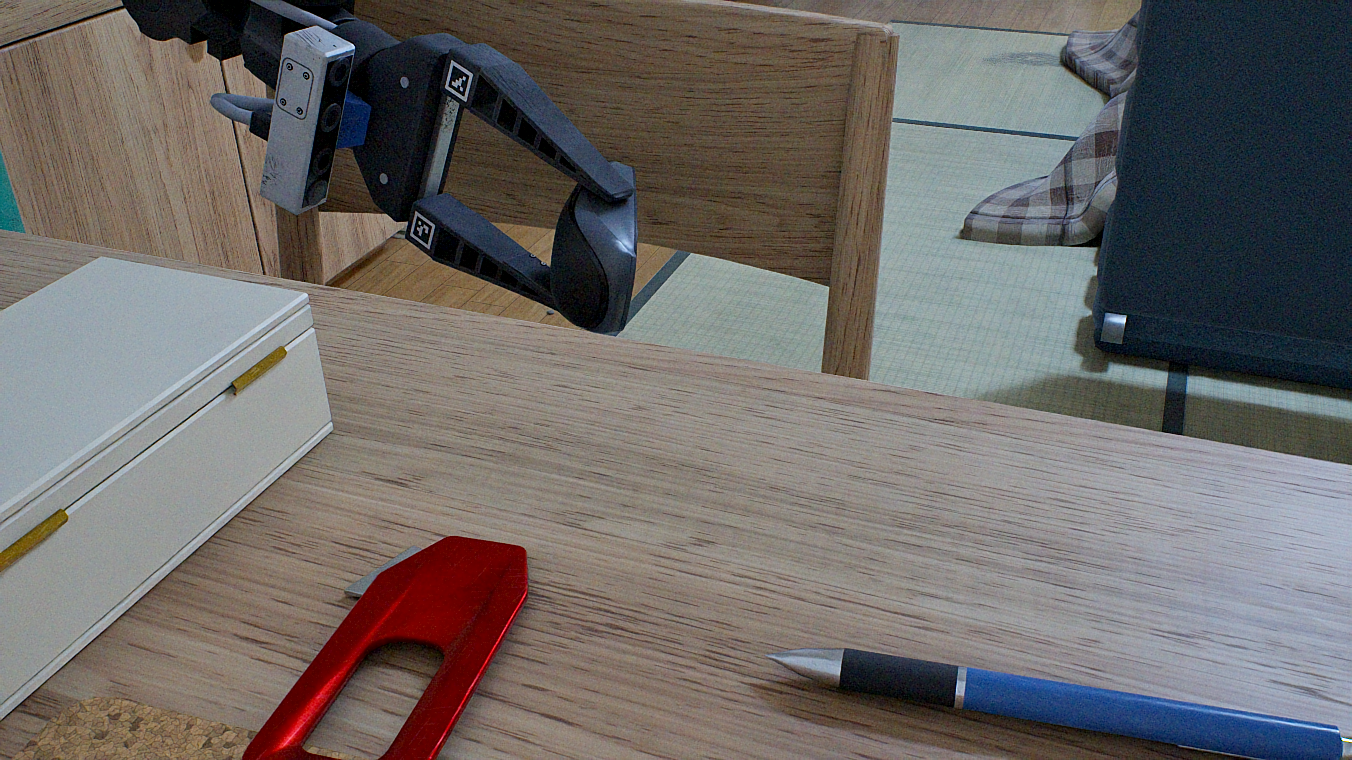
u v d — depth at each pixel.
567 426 0.422
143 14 0.703
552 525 0.375
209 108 1.738
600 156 0.608
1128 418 1.752
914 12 3.691
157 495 0.348
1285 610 0.336
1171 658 0.321
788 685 0.315
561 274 0.586
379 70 0.641
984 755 0.294
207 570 0.360
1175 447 0.404
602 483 0.393
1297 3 1.427
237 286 0.401
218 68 1.741
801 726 0.303
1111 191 2.193
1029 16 3.627
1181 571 0.351
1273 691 0.310
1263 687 0.312
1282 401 1.783
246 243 1.859
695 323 2.022
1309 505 0.376
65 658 0.326
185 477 0.357
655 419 0.425
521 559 0.353
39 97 1.472
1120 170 1.630
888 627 0.333
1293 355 1.793
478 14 0.752
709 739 0.300
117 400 0.341
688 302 2.087
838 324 0.704
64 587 0.321
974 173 2.567
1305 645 0.324
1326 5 1.417
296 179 0.627
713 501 0.384
